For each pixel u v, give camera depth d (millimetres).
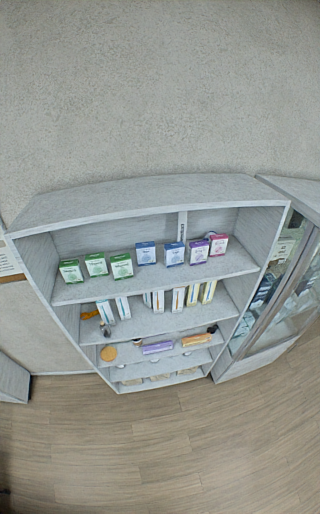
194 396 1452
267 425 1142
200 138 561
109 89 415
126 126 502
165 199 458
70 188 582
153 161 593
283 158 637
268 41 309
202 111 499
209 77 420
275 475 771
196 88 445
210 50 354
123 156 564
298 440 951
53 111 419
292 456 856
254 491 710
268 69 389
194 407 1376
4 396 1099
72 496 737
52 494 714
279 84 426
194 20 277
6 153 455
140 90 432
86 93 408
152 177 607
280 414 1188
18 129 420
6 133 414
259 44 324
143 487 858
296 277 572
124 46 328
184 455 1061
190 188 516
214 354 1253
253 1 194
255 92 455
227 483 821
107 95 426
